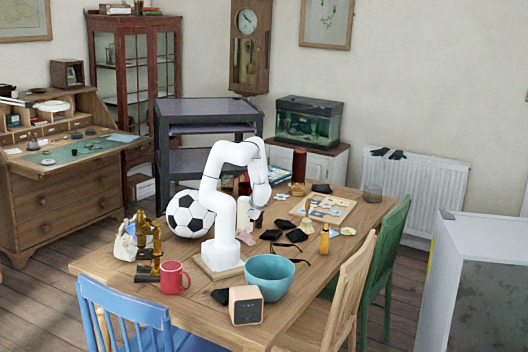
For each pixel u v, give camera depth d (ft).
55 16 12.324
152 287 6.090
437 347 7.163
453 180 11.522
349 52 12.386
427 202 11.949
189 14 14.477
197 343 6.632
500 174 11.351
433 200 11.864
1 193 10.538
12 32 11.406
